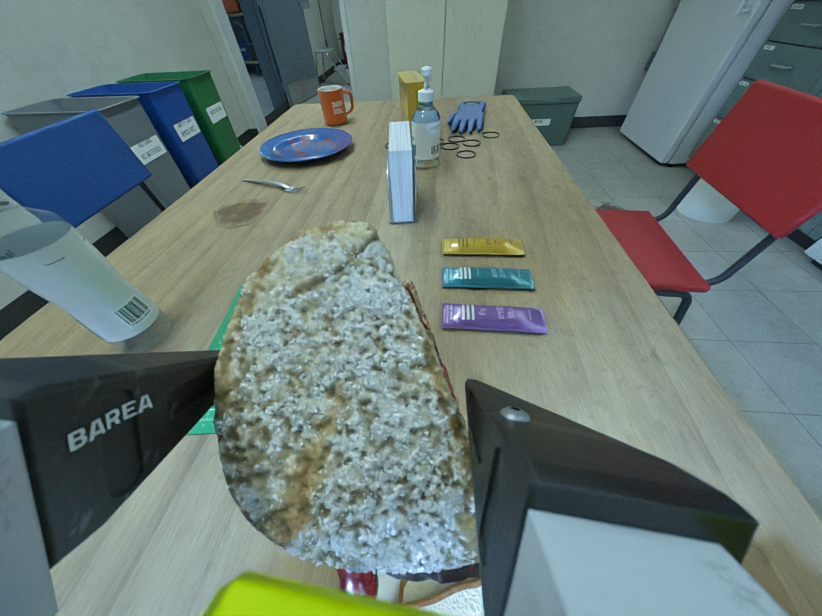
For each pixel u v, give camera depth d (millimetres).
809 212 607
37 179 790
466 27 2163
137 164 1054
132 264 492
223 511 245
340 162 748
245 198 637
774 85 716
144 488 260
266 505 75
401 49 2285
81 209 876
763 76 1661
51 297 283
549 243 470
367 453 77
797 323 1221
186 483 261
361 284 85
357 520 76
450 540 76
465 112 903
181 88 1833
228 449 77
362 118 1002
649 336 340
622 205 1912
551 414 65
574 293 392
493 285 404
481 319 353
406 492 76
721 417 275
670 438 265
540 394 299
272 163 767
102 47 1793
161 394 67
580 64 2575
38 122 1379
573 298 386
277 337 82
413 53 2297
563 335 347
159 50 2156
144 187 1101
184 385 74
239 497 75
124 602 212
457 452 77
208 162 1981
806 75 1474
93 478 55
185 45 2376
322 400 78
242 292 86
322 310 84
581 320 361
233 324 83
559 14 2359
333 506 75
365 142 839
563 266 430
